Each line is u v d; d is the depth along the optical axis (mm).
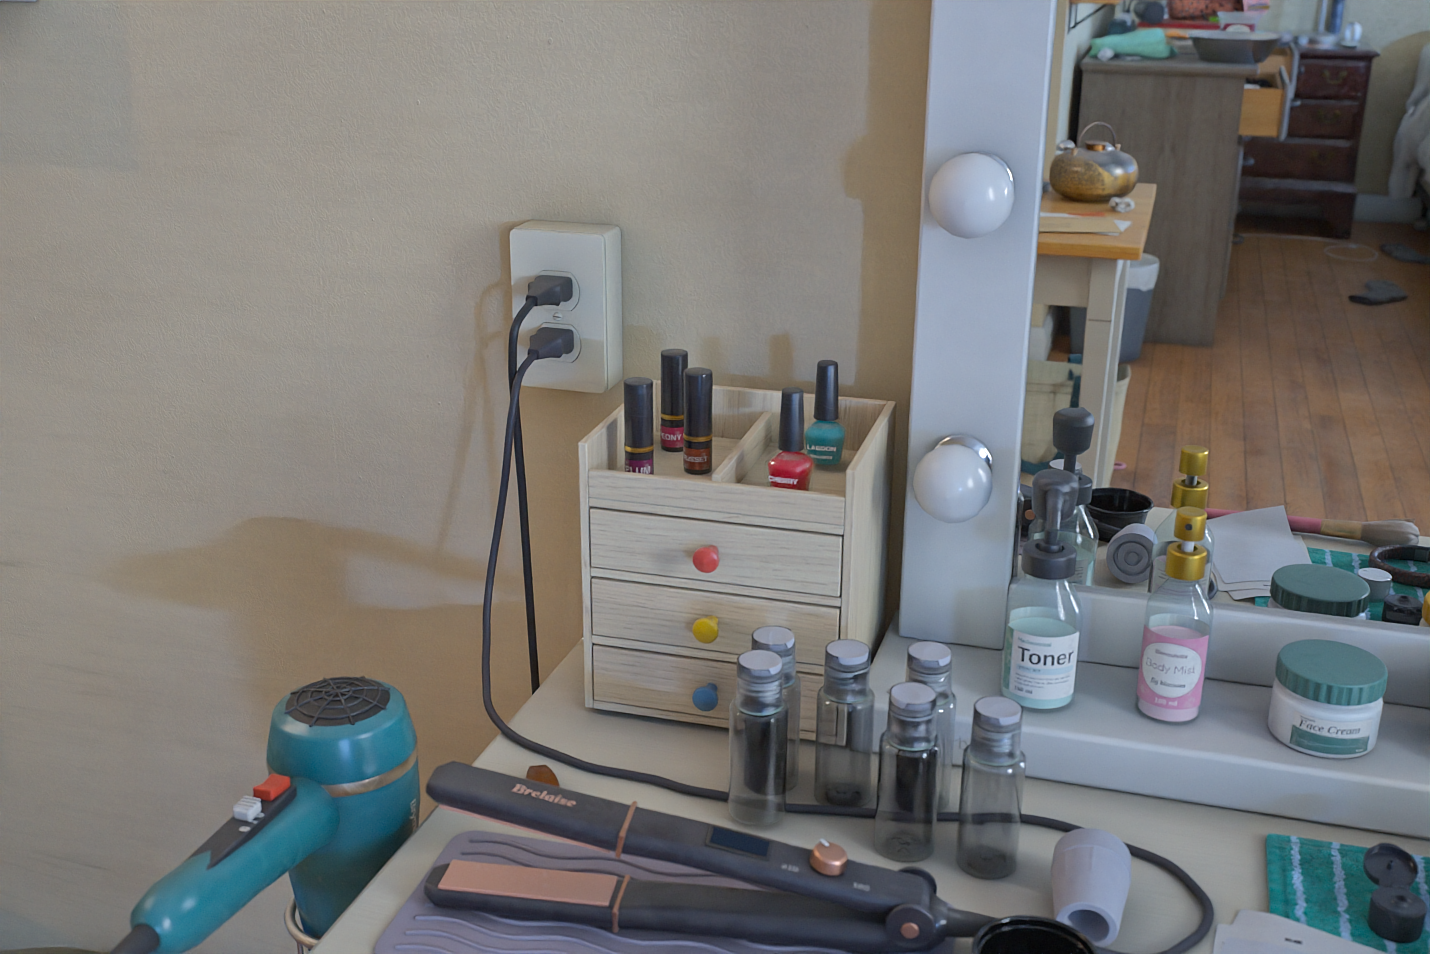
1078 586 1025
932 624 1056
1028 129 929
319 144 1167
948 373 994
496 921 824
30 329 1303
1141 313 954
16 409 1335
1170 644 937
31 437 1341
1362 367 927
